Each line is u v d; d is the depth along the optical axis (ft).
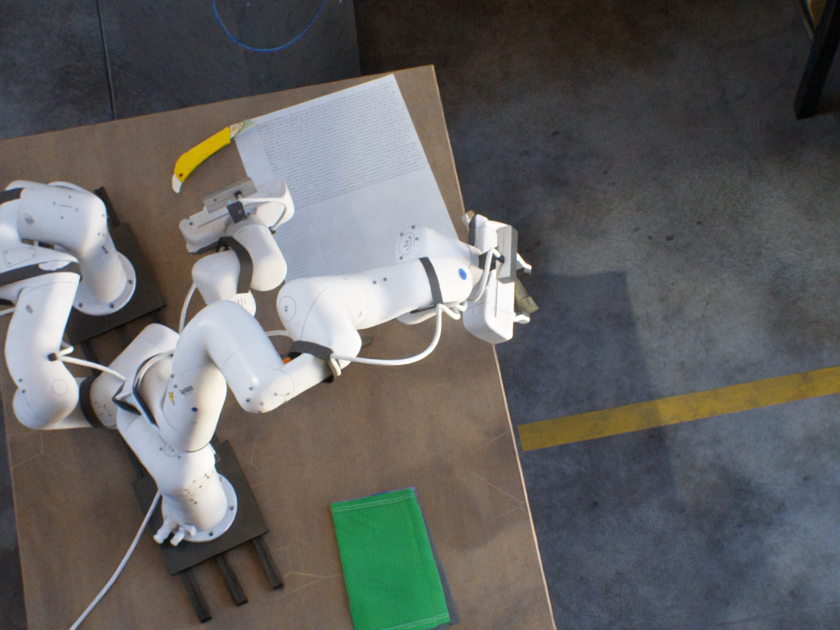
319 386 11.030
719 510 13.347
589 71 14.672
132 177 11.560
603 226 14.181
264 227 10.805
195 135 11.658
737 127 14.464
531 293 13.993
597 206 14.243
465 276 9.712
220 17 12.565
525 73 14.678
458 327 11.147
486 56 14.742
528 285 14.017
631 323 13.887
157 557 10.671
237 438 10.923
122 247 11.292
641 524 13.322
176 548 10.599
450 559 10.629
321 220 11.424
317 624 10.509
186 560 10.572
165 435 9.502
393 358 11.084
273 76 13.378
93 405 10.303
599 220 14.200
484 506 10.739
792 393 13.654
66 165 11.601
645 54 14.717
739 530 13.290
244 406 9.034
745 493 13.389
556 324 13.897
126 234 11.323
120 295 11.141
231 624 10.520
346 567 10.564
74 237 10.274
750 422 13.584
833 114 14.487
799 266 14.025
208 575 10.626
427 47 14.783
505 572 10.595
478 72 14.691
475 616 10.506
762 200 14.231
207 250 10.895
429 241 9.867
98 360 11.049
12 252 10.185
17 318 10.092
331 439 10.908
